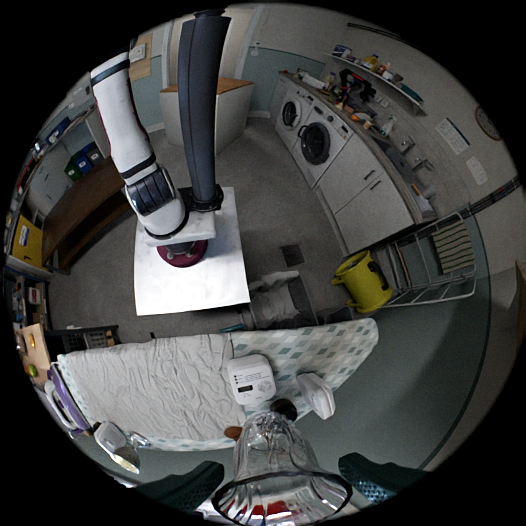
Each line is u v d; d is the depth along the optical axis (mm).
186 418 247
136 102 815
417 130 662
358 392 472
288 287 1320
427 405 193
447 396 155
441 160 608
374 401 373
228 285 508
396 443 138
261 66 963
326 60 830
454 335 378
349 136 915
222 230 546
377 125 1014
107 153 1082
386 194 861
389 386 406
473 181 393
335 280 1421
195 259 468
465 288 612
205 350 311
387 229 946
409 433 142
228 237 545
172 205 279
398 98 596
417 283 1220
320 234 1538
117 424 157
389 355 613
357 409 377
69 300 761
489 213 332
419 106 411
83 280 876
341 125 921
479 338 209
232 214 568
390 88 574
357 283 1146
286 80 1112
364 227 1146
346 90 774
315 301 1362
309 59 849
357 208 1153
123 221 1116
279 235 1430
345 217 1312
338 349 382
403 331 752
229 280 512
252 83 951
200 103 122
